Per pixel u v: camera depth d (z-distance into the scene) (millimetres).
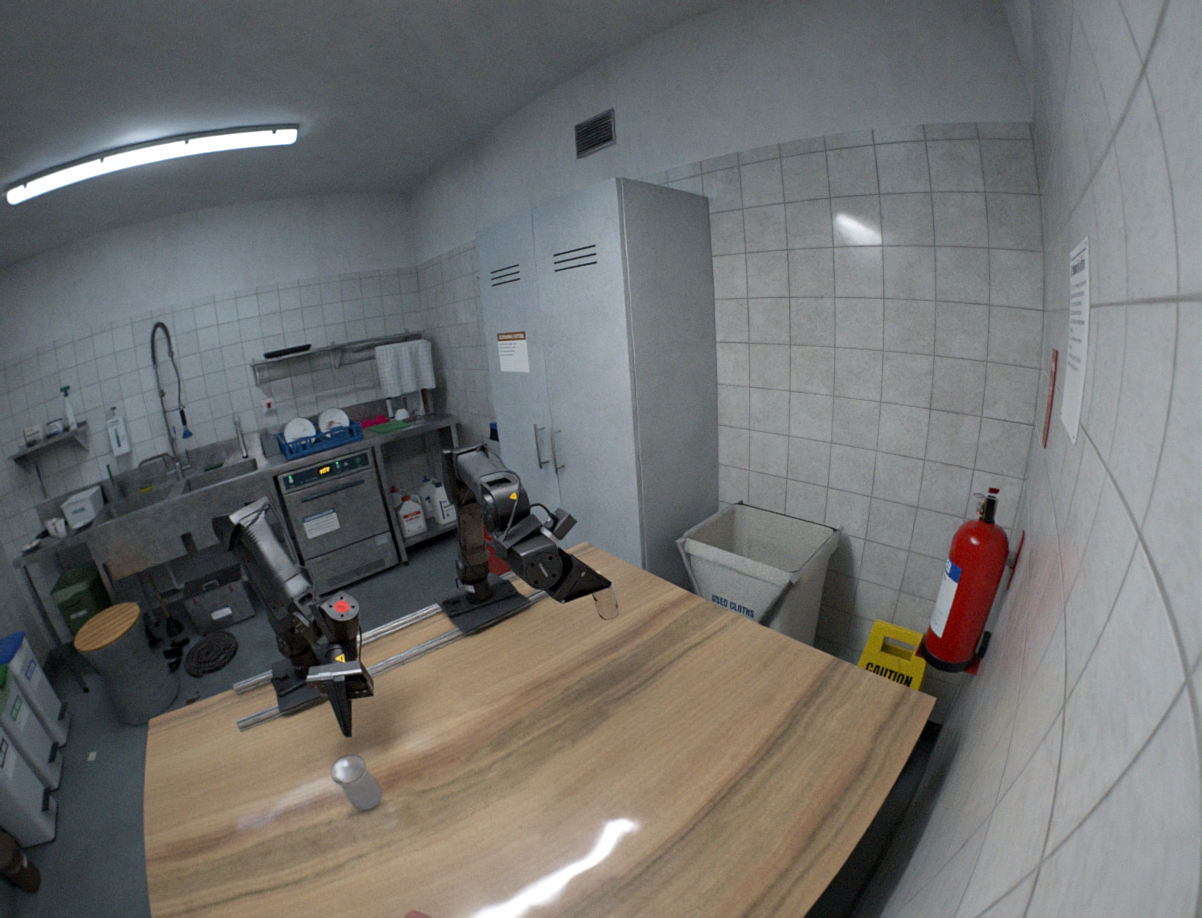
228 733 657
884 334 1157
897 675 1159
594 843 535
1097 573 247
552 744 722
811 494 1473
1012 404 945
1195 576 96
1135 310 205
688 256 1387
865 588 1405
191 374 2151
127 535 1581
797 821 531
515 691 851
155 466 2041
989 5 554
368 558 2691
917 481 1199
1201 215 80
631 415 1343
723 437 1669
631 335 1283
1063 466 486
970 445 1059
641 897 448
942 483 1144
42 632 1375
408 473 3428
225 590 2128
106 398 1732
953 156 844
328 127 1591
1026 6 310
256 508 715
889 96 892
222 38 675
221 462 2381
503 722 772
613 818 576
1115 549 217
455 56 1289
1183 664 86
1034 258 792
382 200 2811
